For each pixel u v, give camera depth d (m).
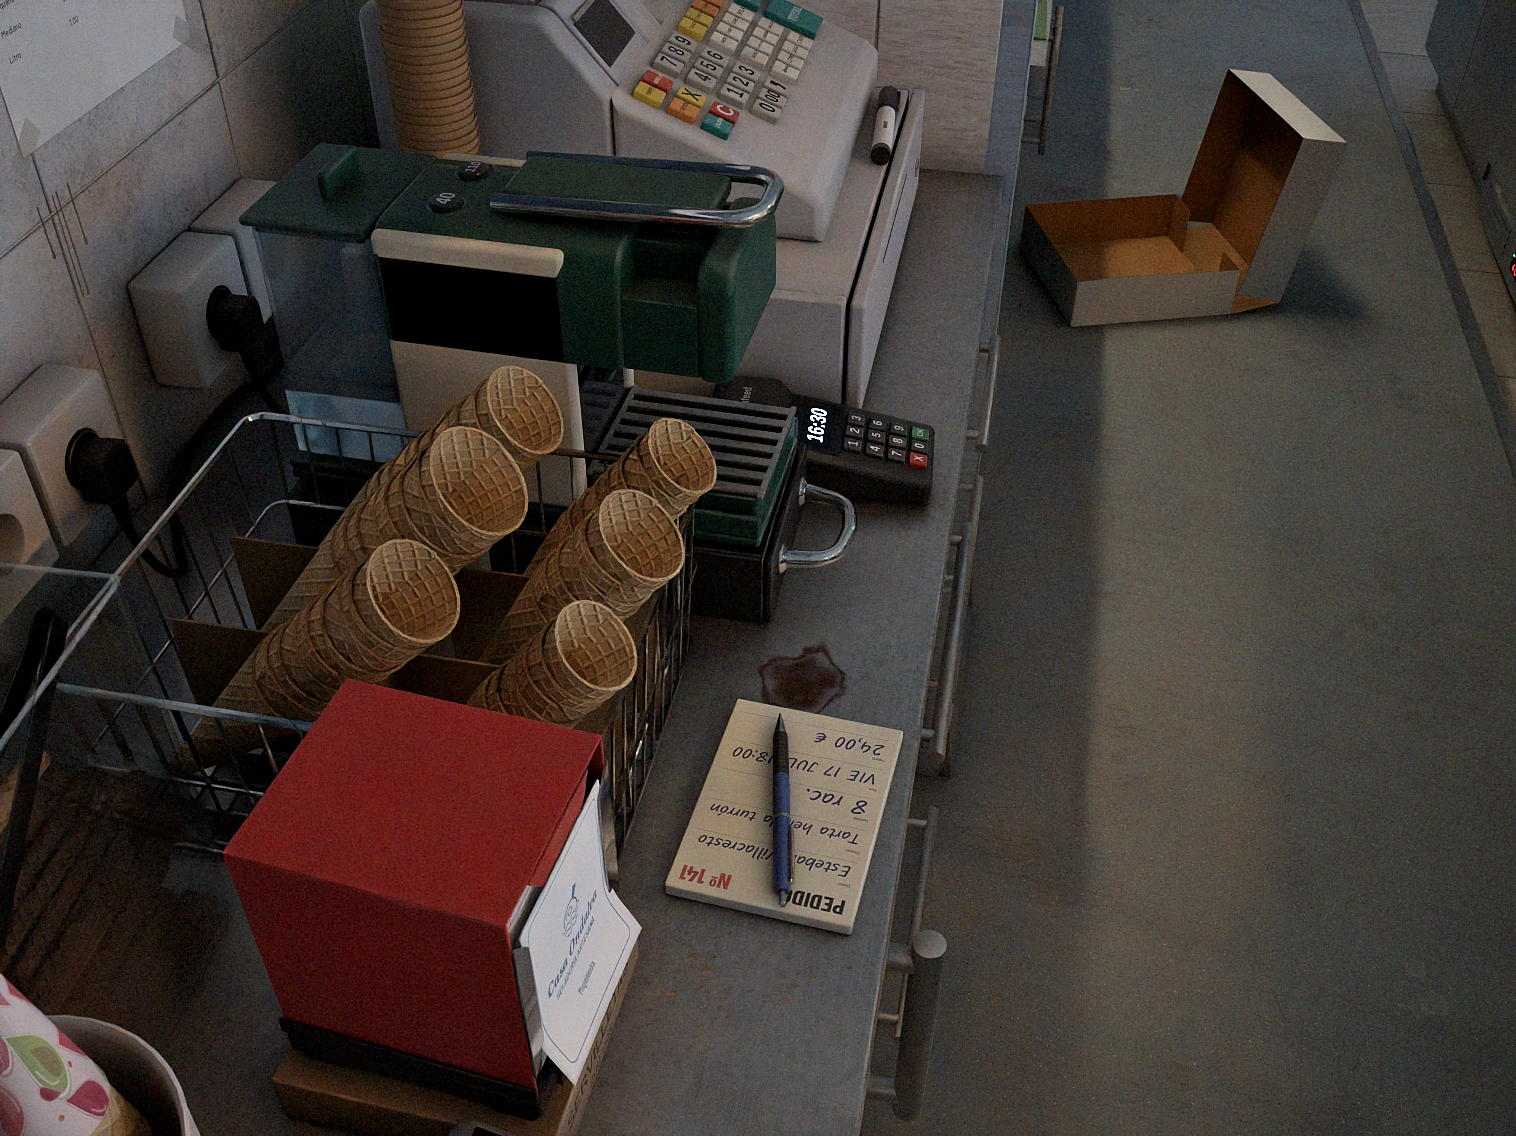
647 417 0.973
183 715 0.895
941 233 1.387
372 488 0.850
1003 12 1.386
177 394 1.087
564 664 0.686
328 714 0.642
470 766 0.619
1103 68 4.148
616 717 0.788
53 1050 0.454
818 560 0.957
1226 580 2.425
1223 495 2.605
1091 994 1.814
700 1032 0.730
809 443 1.055
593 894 0.665
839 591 0.989
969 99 1.443
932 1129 1.675
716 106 1.125
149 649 0.940
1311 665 2.270
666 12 1.224
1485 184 3.326
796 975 0.756
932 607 0.977
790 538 1.003
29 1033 0.444
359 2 1.293
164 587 0.987
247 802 0.843
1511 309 3.123
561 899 0.619
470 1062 0.636
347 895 0.576
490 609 0.860
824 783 0.845
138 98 0.989
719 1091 0.705
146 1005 0.698
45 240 0.913
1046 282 3.164
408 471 0.746
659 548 0.777
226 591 0.985
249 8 1.114
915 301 1.288
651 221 0.820
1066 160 3.673
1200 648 2.298
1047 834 2.009
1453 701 2.211
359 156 0.922
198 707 0.715
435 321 0.869
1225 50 4.268
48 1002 0.619
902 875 1.954
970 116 1.453
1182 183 3.578
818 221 1.115
